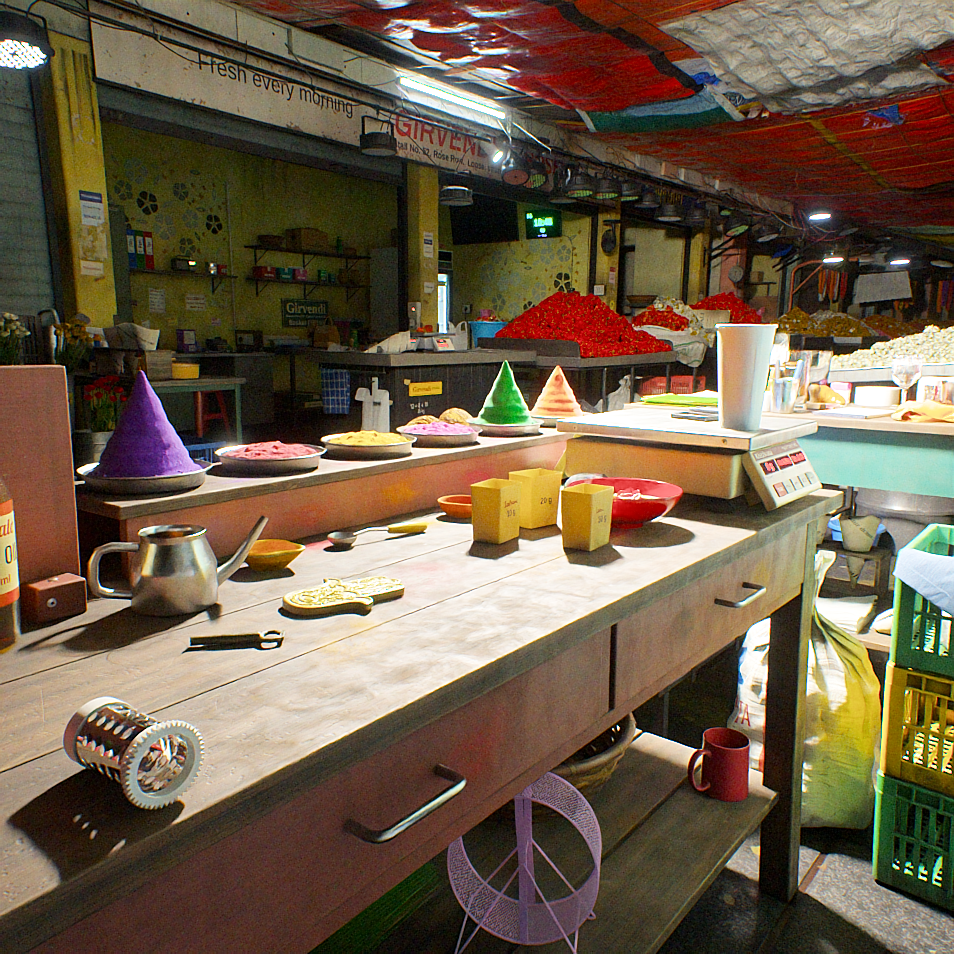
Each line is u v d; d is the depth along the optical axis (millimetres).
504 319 9888
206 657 725
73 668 705
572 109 6774
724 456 1289
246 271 8282
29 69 3918
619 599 890
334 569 984
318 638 768
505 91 6720
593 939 1186
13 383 795
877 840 1633
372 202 9472
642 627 1006
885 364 3749
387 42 5257
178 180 7647
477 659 722
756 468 1291
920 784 1580
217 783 530
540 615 834
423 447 1381
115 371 4092
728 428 1333
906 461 2092
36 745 581
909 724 1567
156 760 539
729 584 1210
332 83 5819
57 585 813
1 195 4494
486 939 1181
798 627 1498
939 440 2045
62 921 447
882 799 1616
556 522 1225
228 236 8090
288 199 8583
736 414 1321
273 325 8594
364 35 5524
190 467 1022
